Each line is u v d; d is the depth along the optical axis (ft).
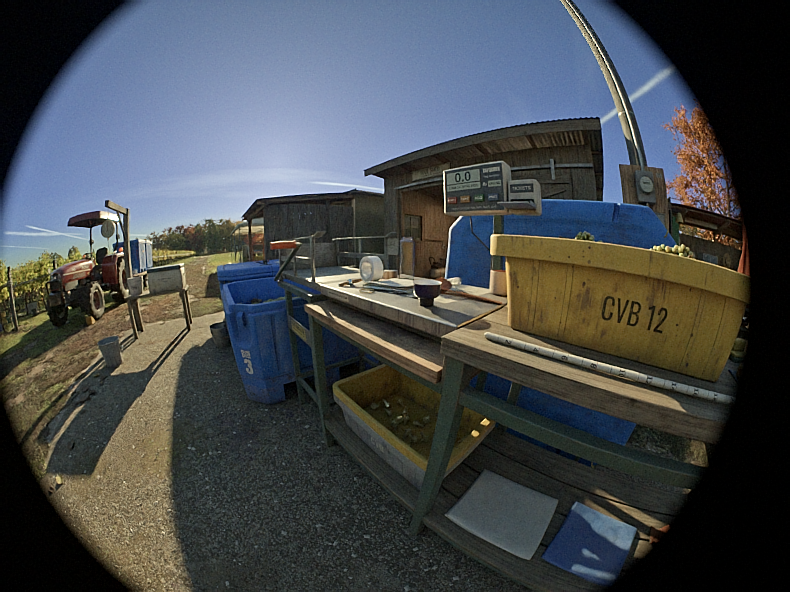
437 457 1.473
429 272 20.984
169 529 1.184
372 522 2.076
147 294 7.084
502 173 2.128
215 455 2.869
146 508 1.288
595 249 0.802
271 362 4.356
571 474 1.622
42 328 4.763
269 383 4.414
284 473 2.825
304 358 4.803
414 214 18.439
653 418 0.357
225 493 2.186
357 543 1.750
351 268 4.993
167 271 7.603
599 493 1.122
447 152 11.457
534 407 2.833
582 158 6.060
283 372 4.552
